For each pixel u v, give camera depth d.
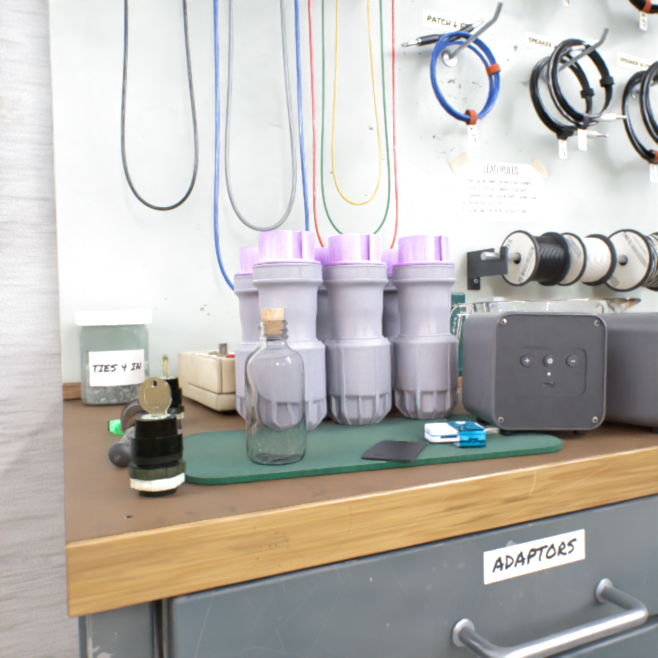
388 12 0.936
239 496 0.334
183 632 0.296
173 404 0.552
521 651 0.336
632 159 1.164
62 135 0.747
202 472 0.370
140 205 0.786
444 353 0.522
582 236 1.112
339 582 0.331
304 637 0.323
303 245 0.479
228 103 0.785
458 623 0.362
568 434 0.476
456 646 0.364
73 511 0.315
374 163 0.929
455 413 0.585
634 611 0.376
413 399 0.529
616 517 0.420
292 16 0.870
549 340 0.451
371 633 0.340
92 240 0.763
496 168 1.027
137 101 0.783
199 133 0.817
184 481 0.367
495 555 0.375
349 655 0.334
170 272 0.803
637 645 0.430
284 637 0.318
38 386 0.761
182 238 0.809
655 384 0.457
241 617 0.308
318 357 0.482
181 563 0.289
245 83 0.843
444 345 0.521
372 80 0.862
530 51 1.055
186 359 0.694
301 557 0.315
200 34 0.816
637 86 1.164
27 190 0.753
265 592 0.313
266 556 0.307
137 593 0.281
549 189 1.077
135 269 0.785
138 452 0.332
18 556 0.754
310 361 0.475
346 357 0.500
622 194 1.154
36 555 0.762
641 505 0.430
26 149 0.752
